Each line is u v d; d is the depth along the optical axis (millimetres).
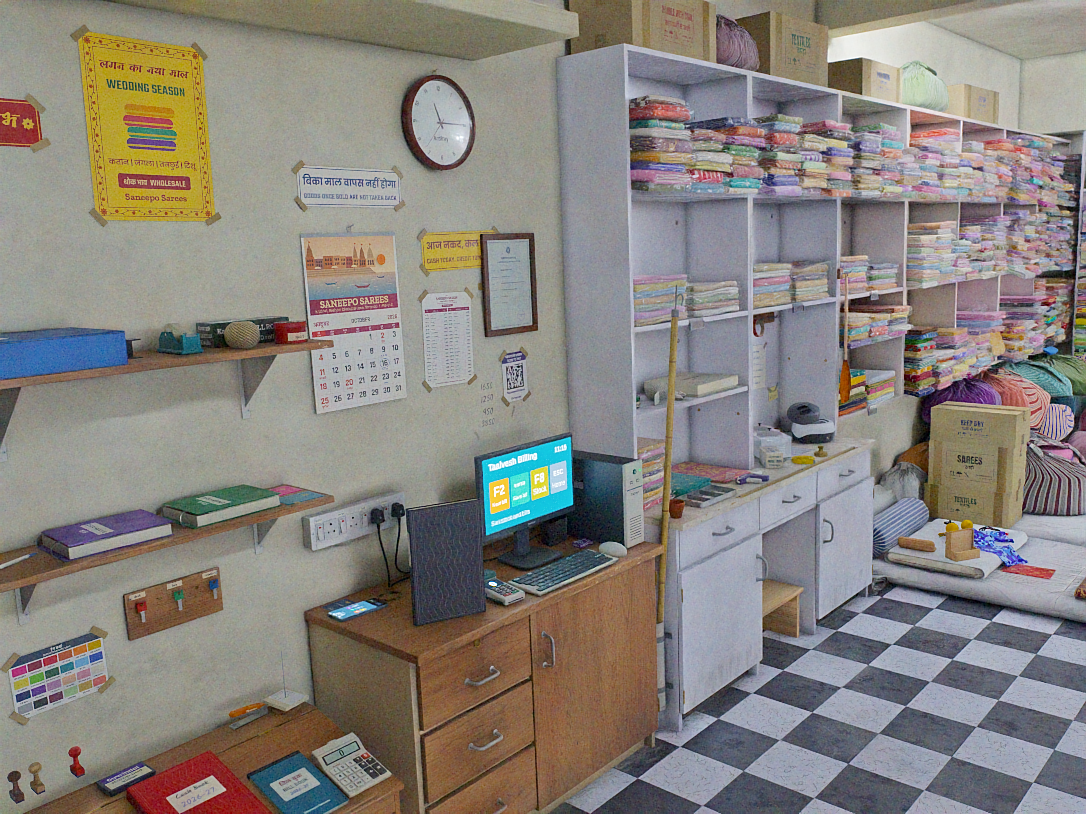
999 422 5157
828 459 4070
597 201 3262
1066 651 3889
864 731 3329
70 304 2149
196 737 2473
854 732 3325
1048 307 6916
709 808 2916
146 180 2253
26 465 2106
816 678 3743
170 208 2302
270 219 2512
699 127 3584
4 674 2107
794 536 4140
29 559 2025
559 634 2815
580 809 2938
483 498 2849
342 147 2663
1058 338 7093
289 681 2676
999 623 4193
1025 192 6277
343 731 2458
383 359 2821
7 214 2036
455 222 3005
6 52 2009
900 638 4080
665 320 3431
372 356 2790
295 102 2539
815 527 4075
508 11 2496
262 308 2515
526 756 2750
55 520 2162
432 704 2450
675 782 3063
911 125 5654
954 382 6118
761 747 3252
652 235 3792
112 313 2221
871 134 4351
